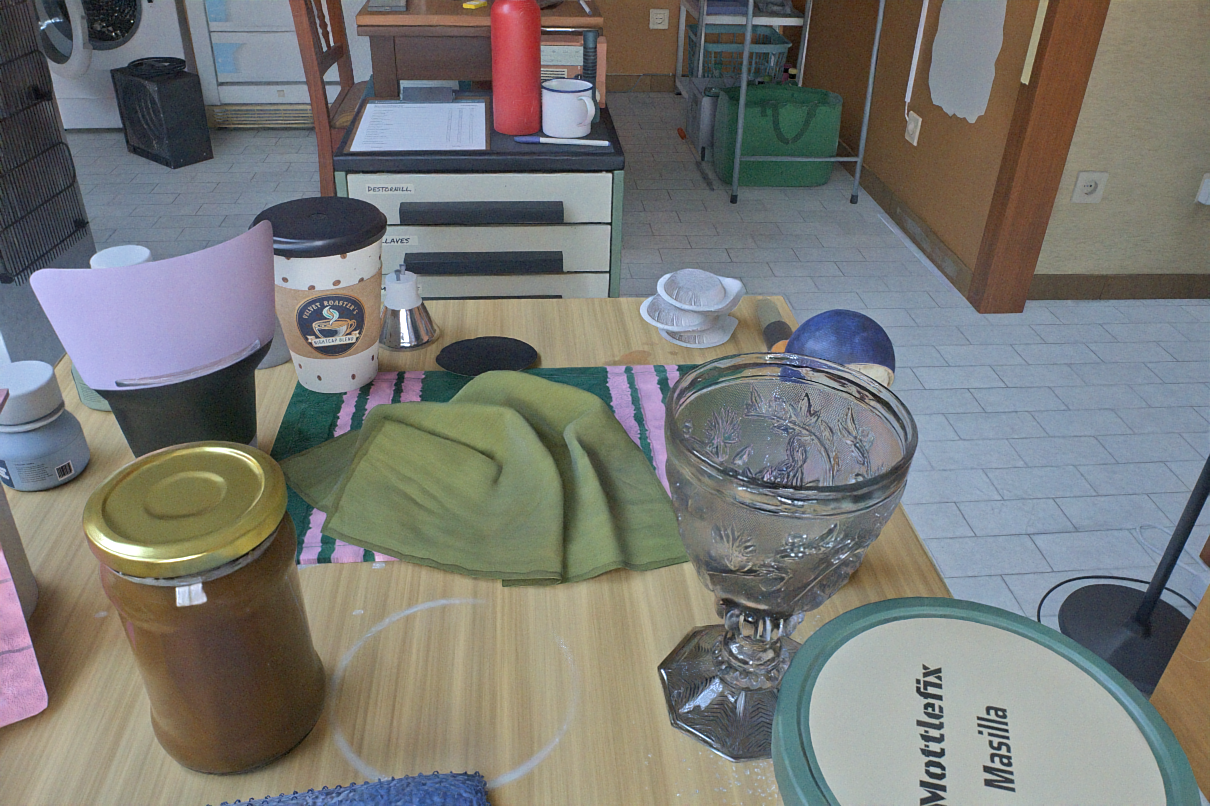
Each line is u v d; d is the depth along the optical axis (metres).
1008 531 1.686
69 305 0.429
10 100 1.616
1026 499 1.768
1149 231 2.447
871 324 0.406
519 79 1.498
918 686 0.304
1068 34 2.058
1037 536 1.676
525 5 1.448
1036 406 2.054
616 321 0.718
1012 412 2.030
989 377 2.156
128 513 0.324
